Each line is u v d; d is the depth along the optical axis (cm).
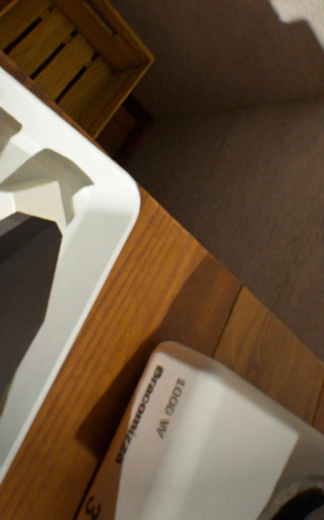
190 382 21.4
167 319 27.0
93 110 100.3
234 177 89.3
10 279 5.2
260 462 22.3
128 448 21.1
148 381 23.0
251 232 75.8
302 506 23.5
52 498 21.2
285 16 79.8
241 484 21.2
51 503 21.2
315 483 24.7
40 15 99.8
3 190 19.3
